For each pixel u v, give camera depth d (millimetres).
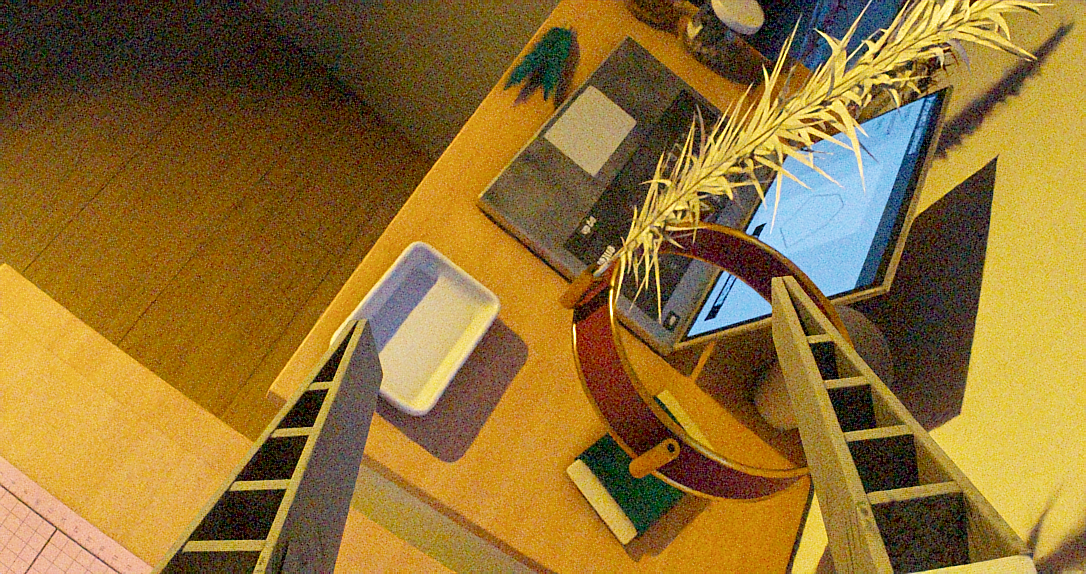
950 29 372
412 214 783
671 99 971
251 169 1578
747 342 871
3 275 579
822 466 136
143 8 1641
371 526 610
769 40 2326
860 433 128
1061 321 629
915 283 890
